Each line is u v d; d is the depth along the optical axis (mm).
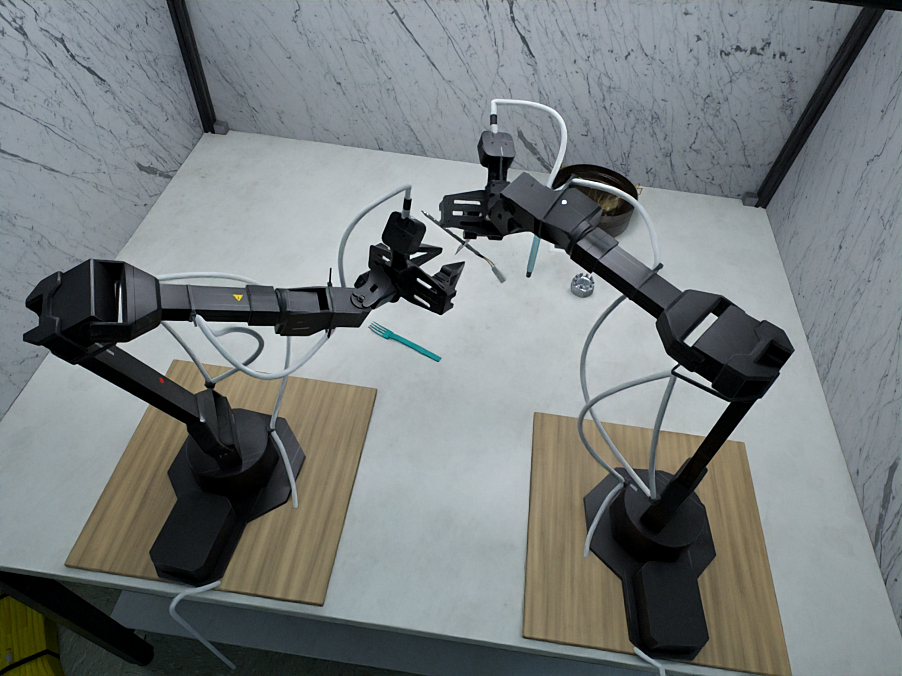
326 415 1064
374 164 1558
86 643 1620
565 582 910
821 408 1165
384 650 1446
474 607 891
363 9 1322
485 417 1099
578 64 1356
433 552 938
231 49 1433
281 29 1380
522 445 1068
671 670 857
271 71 1463
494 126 841
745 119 1405
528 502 1001
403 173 1542
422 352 1176
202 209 1402
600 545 941
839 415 1131
